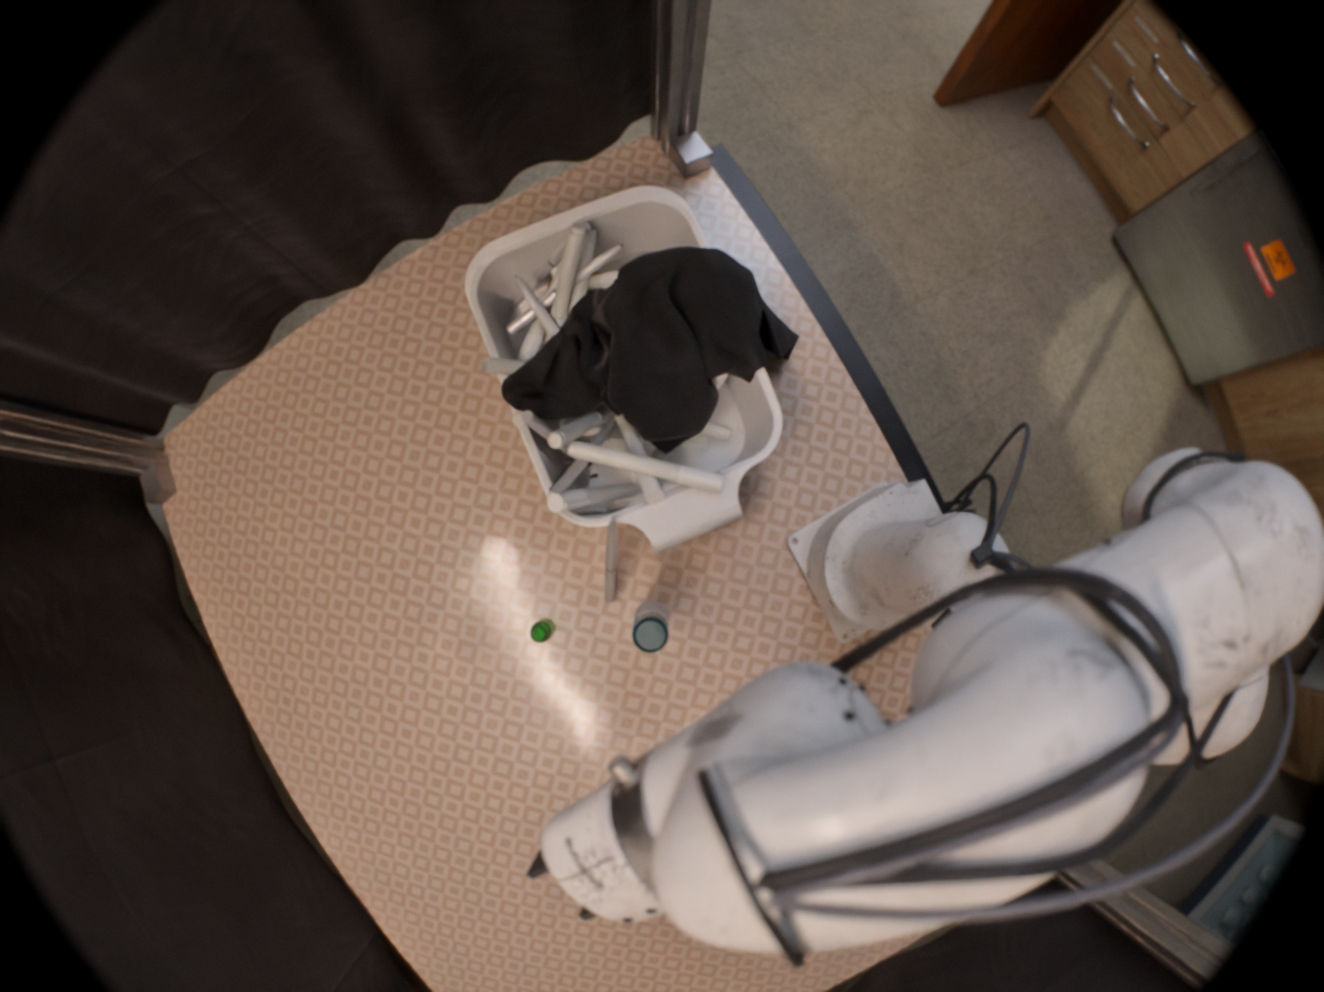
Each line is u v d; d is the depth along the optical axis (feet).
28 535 1.368
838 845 0.532
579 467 1.995
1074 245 5.092
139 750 1.523
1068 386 5.038
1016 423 5.020
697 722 0.865
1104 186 4.940
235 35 0.915
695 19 1.521
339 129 1.468
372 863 2.204
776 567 2.256
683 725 2.235
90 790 1.213
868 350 5.028
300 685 2.227
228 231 1.584
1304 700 4.280
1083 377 5.043
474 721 2.230
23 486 1.434
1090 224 5.106
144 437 2.100
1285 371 3.535
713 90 5.108
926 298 5.050
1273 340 3.461
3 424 1.208
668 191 1.963
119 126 0.887
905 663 2.247
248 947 1.466
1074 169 5.130
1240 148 2.696
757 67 5.123
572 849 0.886
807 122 5.103
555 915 2.204
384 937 4.821
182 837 1.531
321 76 1.204
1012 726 0.500
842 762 0.572
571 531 2.255
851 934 0.550
